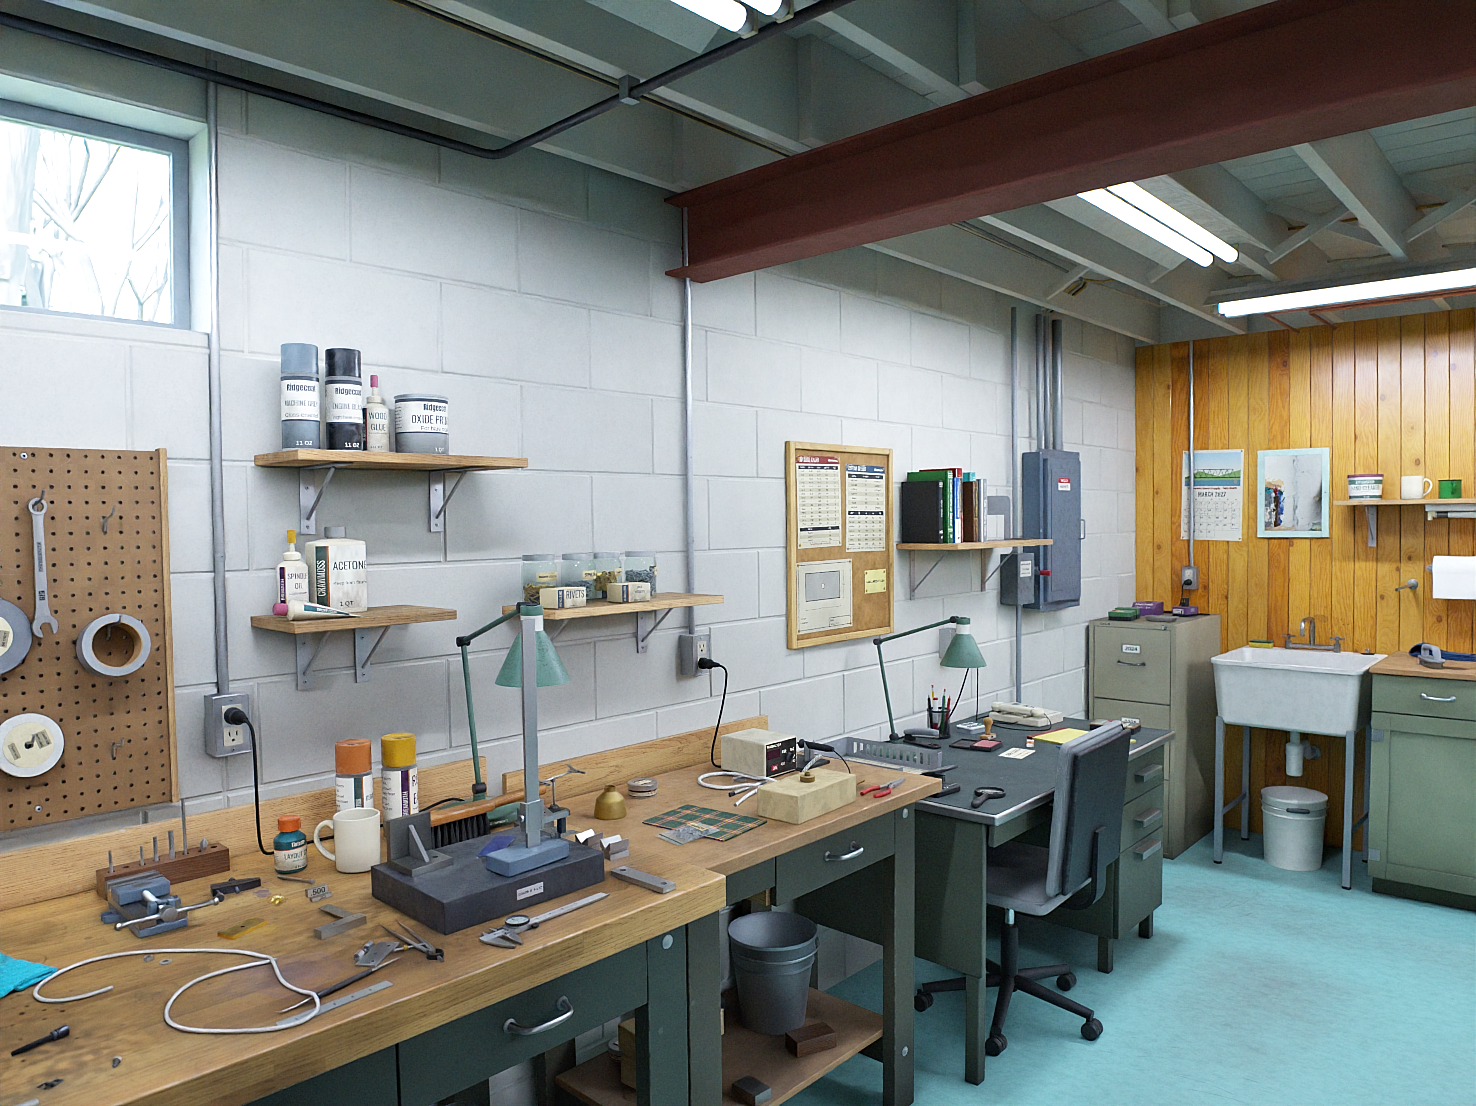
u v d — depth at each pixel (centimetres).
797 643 296.9
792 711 299.1
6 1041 112.7
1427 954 325.9
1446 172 302.8
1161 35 170.3
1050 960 332.0
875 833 236.1
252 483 183.0
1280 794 430.8
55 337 159.2
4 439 153.9
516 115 213.5
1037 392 405.9
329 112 189.3
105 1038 114.0
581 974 152.5
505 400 223.3
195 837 174.1
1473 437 396.6
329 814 192.3
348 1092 124.8
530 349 228.0
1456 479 393.2
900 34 177.5
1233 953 332.9
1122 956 333.5
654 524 257.0
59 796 157.9
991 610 387.7
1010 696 400.4
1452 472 402.2
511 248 223.7
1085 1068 265.0
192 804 175.6
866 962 329.7
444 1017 129.4
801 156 226.1
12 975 127.8
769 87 212.8
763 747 248.8
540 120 218.2
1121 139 182.1
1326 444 434.6
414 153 205.6
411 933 144.8
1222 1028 283.5
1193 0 162.9
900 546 336.5
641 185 251.9
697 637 262.2
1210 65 170.7
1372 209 274.5
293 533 179.7
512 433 224.8
